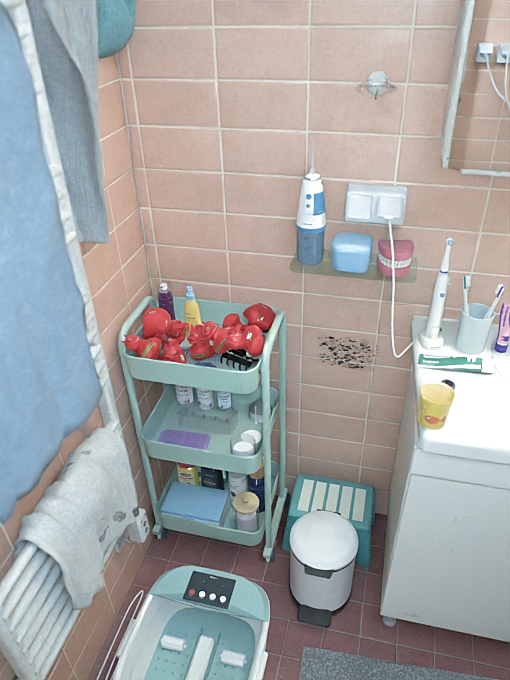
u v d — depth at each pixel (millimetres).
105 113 1194
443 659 1461
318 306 1450
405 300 1377
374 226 1288
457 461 1080
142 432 1501
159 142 1300
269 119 1207
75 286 938
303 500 1704
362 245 1202
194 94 1216
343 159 1217
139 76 1223
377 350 1484
